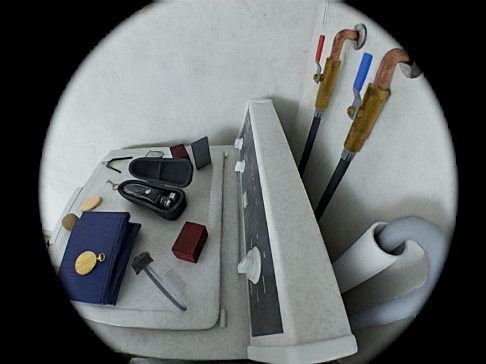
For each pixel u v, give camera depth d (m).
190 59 0.567
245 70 0.609
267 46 0.555
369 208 0.346
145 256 0.296
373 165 0.331
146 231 0.465
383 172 0.306
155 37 0.503
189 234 0.409
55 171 0.847
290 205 0.326
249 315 0.339
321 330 0.201
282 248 0.272
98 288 0.295
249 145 0.524
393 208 0.285
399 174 0.270
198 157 0.594
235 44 0.545
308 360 0.176
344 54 0.385
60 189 0.952
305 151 0.529
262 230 0.331
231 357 0.313
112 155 0.669
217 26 0.502
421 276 0.221
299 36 0.535
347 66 0.381
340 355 0.178
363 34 0.299
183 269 0.406
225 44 0.543
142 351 0.304
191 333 0.337
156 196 0.477
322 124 0.529
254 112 0.563
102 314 0.324
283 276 0.246
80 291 0.286
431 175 0.212
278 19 0.497
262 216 0.341
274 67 0.606
